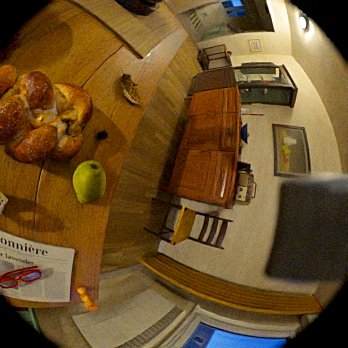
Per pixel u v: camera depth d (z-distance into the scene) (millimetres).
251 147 1404
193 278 1027
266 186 1174
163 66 326
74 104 130
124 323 350
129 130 276
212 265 1212
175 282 926
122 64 215
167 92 1454
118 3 96
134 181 1232
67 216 174
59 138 124
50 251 129
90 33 116
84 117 147
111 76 204
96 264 217
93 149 213
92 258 211
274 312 290
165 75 1367
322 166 725
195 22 1916
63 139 133
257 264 919
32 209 116
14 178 89
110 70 197
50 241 137
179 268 1227
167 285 1040
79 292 151
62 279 131
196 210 1594
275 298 468
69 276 148
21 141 74
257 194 1215
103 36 143
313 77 670
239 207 1297
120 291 749
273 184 1126
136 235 1310
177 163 1405
